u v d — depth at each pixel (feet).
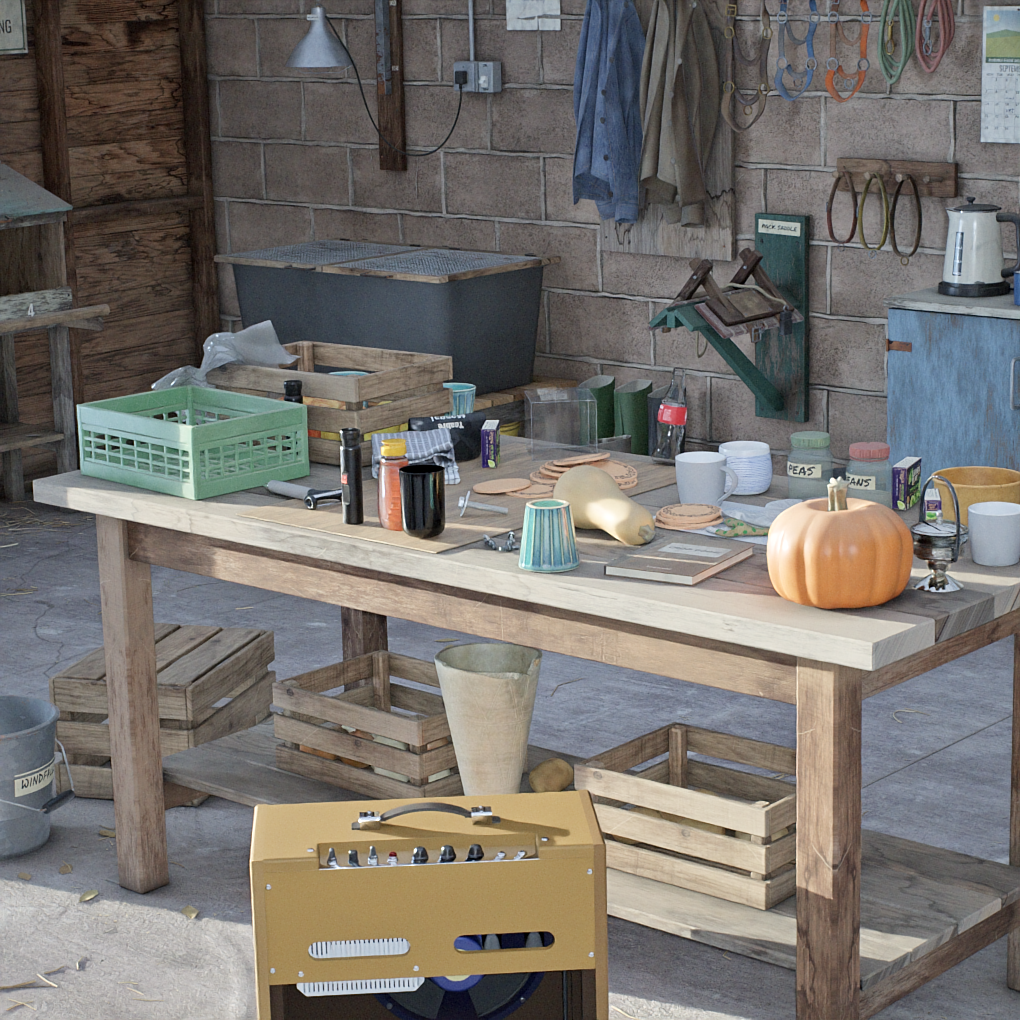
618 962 13.983
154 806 15.113
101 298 27.108
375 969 12.003
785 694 11.656
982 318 20.090
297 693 14.863
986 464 20.320
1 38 25.641
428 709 15.402
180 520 13.936
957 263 20.613
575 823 12.214
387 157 25.826
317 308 24.368
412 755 14.258
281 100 26.811
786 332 22.137
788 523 11.556
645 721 18.226
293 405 14.641
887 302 20.618
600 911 12.006
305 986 12.044
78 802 16.809
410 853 12.043
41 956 14.266
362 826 12.187
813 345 22.835
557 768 14.552
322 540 13.198
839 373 22.703
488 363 23.979
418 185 25.718
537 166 24.617
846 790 11.576
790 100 22.079
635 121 23.526
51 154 26.123
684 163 22.689
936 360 20.449
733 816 12.760
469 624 12.936
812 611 11.518
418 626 20.881
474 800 12.574
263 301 24.857
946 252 20.763
